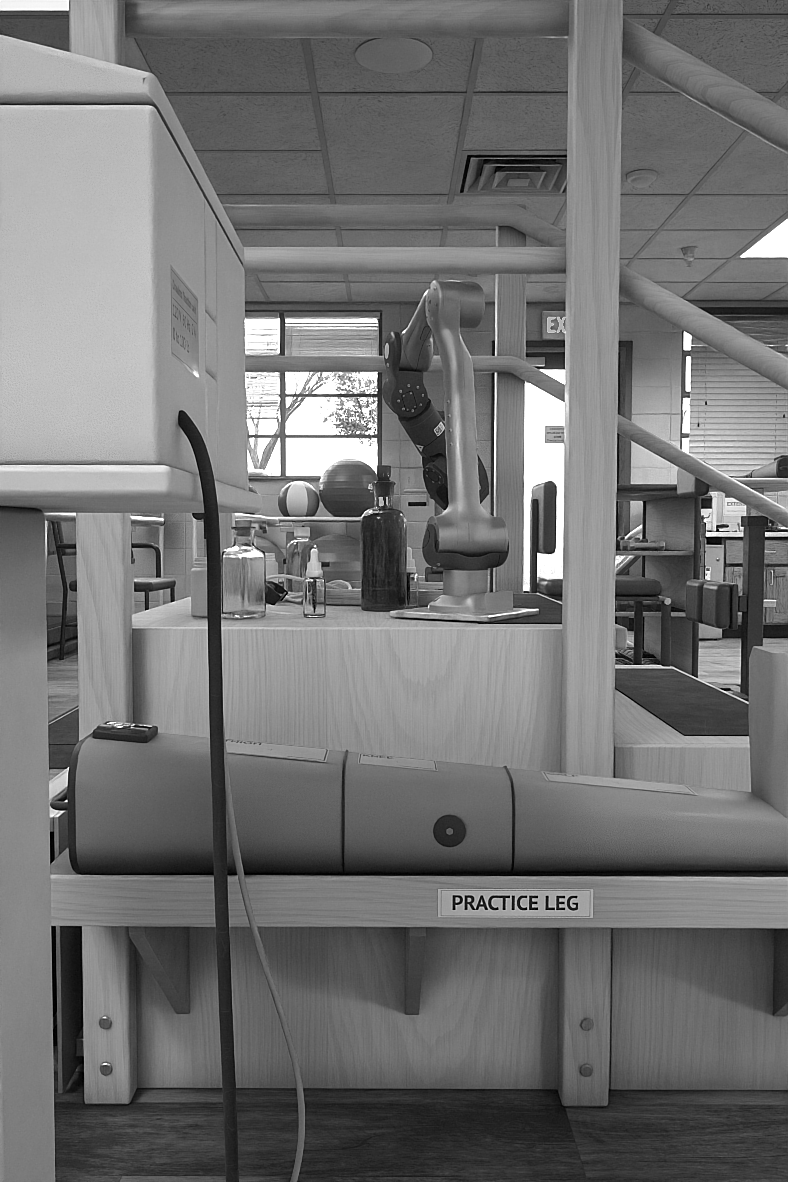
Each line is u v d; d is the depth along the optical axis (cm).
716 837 113.7
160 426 49.6
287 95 408.9
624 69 386.9
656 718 154.0
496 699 133.4
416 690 133.4
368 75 392.1
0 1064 61.5
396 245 622.1
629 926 106.9
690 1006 135.4
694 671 440.1
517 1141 124.5
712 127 441.3
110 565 128.4
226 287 69.4
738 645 686.0
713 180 507.2
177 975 127.6
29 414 49.2
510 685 133.3
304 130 445.1
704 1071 135.9
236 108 422.3
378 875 114.5
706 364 772.6
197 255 59.0
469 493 148.7
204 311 61.2
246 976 135.5
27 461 49.4
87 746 112.6
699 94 130.1
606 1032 131.3
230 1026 55.3
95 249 48.8
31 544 66.4
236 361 74.0
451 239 609.4
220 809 54.1
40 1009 68.3
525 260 130.6
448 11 128.6
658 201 539.4
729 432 774.5
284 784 111.5
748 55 374.9
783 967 131.6
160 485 47.4
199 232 59.6
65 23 352.4
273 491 782.1
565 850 112.9
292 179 507.0
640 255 643.2
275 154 473.5
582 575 128.2
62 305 49.0
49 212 48.7
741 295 750.6
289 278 703.2
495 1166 119.6
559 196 530.3
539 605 174.0
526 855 112.8
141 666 133.4
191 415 57.3
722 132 446.7
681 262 659.9
